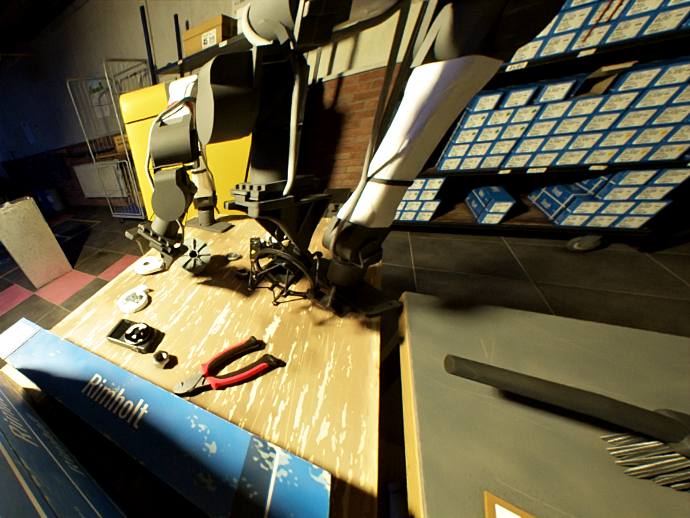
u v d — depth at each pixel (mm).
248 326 444
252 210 266
